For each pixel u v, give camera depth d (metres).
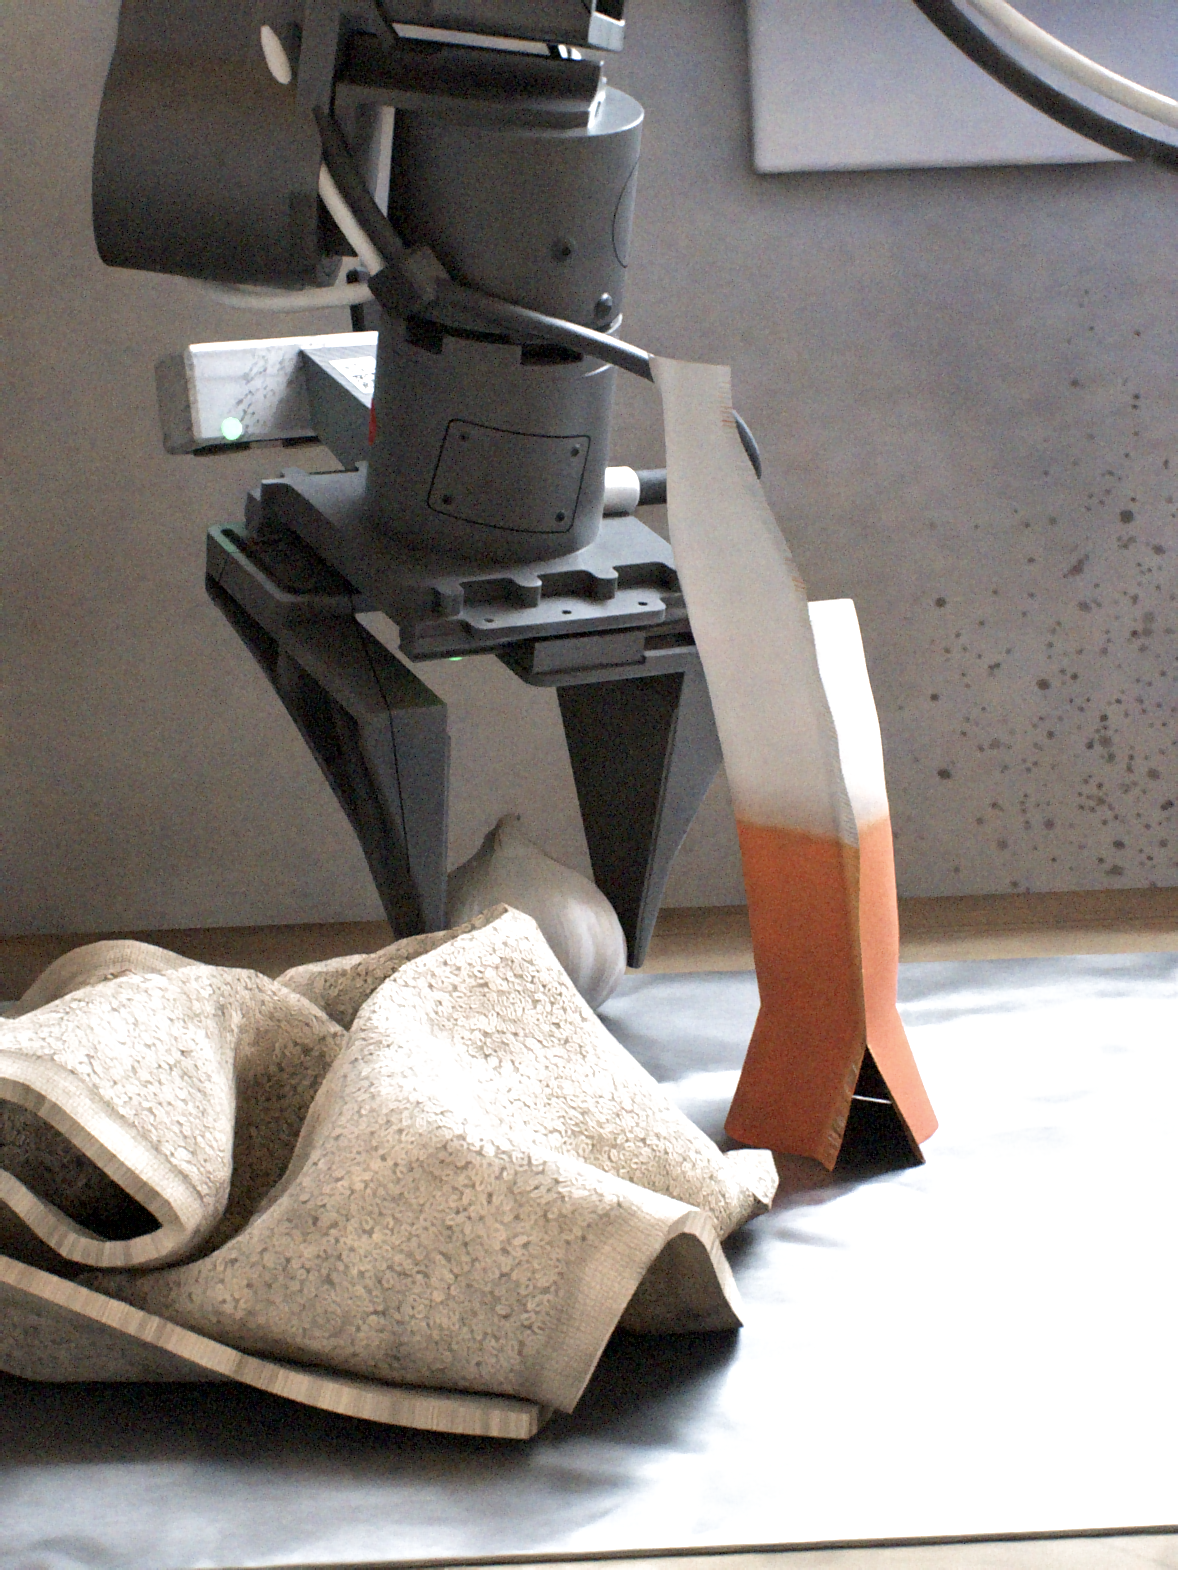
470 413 0.909
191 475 1.114
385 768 0.906
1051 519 1.124
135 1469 0.632
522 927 0.712
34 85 1.097
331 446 0.994
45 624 1.119
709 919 1.104
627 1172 0.695
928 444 1.120
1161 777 1.136
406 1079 0.655
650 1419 0.648
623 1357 0.684
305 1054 0.724
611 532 0.949
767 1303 0.714
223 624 1.121
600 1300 0.628
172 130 0.894
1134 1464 0.616
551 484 0.920
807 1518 0.597
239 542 0.970
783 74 1.089
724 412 0.785
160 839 1.129
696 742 0.943
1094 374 1.118
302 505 0.953
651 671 0.928
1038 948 1.044
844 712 0.816
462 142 0.884
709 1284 0.657
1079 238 1.112
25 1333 0.662
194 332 1.108
